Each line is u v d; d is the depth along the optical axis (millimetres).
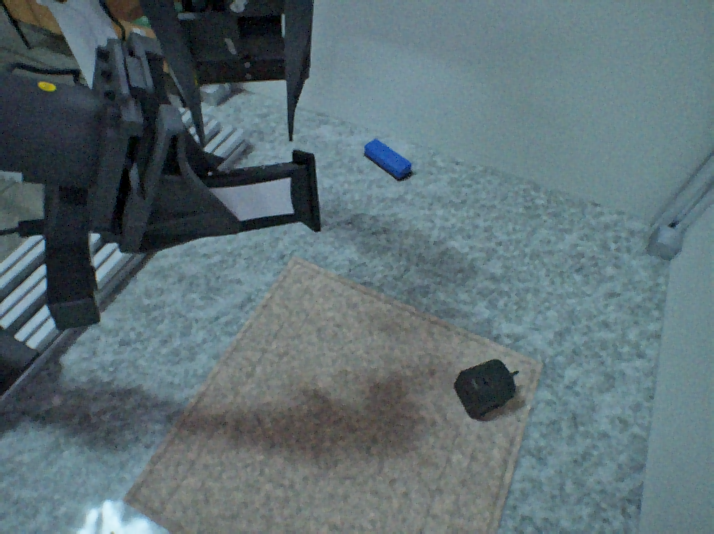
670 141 691
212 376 642
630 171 756
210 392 629
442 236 789
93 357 664
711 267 612
